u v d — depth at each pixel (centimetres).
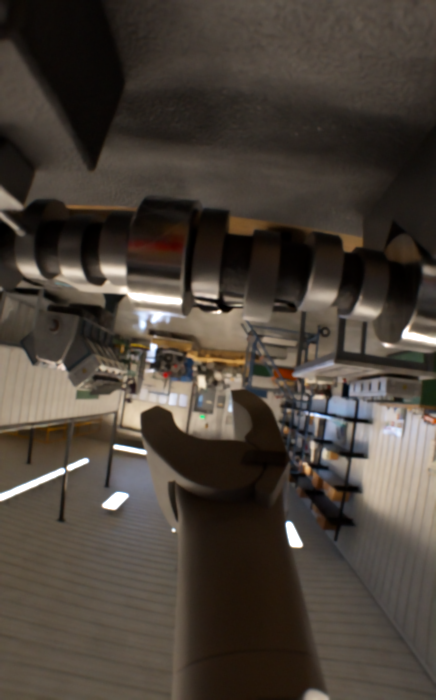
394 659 374.7
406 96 10.6
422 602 390.8
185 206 13.4
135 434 1686.6
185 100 12.9
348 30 8.8
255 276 13.8
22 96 7.6
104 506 774.7
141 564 566.1
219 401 1732.0
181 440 21.2
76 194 21.9
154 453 20.6
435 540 396.8
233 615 11.6
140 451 1541.2
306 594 522.5
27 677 292.2
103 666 317.3
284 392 511.8
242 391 27.7
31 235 14.3
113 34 9.9
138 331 719.7
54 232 14.6
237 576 13.3
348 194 17.9
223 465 18.9
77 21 8.0
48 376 588.4
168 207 13.3
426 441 479.2
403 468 533.6
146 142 16.0
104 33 9.4
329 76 10.5
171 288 13.6
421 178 12.6
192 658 10.8
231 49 10.1
